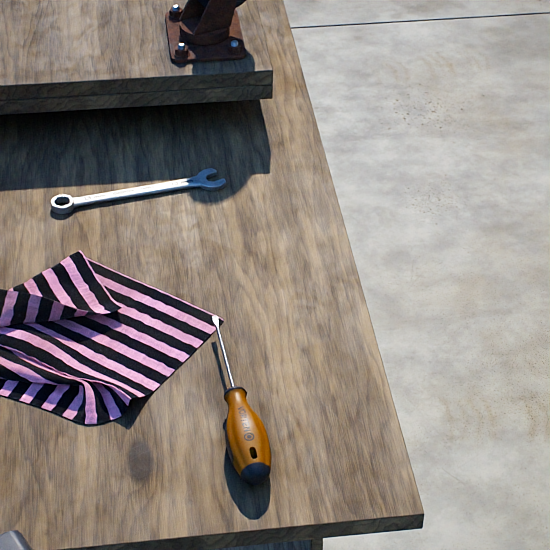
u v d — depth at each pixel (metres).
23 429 1.046
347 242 1.233
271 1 1.583
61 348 1.106
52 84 1.304
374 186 2.515
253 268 1.202
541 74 2.831
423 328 2.210
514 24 2.993
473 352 2.168
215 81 1.327
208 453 1.029
